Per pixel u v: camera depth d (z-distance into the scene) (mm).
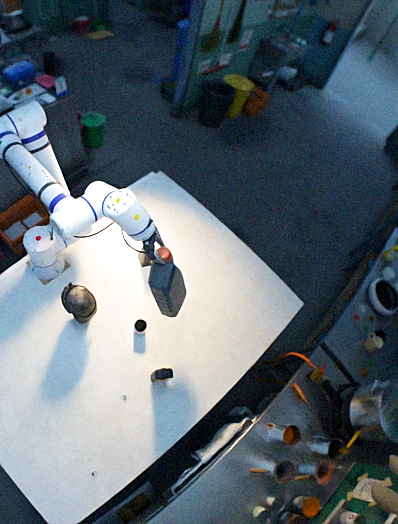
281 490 1319
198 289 1708
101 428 1451
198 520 1288
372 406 1085
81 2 4138
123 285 1718
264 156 3259
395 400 1022
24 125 1126
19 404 1492
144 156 3207
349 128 3611
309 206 2999
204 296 1692
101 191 961
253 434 1435
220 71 3175
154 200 1927
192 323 1638
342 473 1270
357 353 1618
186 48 2591
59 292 1706
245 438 1430
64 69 3929
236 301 1681
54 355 1582
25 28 3058
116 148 3253
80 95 3651
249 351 1578
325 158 3309
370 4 2480
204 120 3350
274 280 1727
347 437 1395
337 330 1676
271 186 3084
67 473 1372
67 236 955
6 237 2564
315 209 2987
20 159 1029
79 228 962
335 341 1651
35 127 1157
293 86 3779
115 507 1894
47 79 2357
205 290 1705
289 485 1325
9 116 1094
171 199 1931
